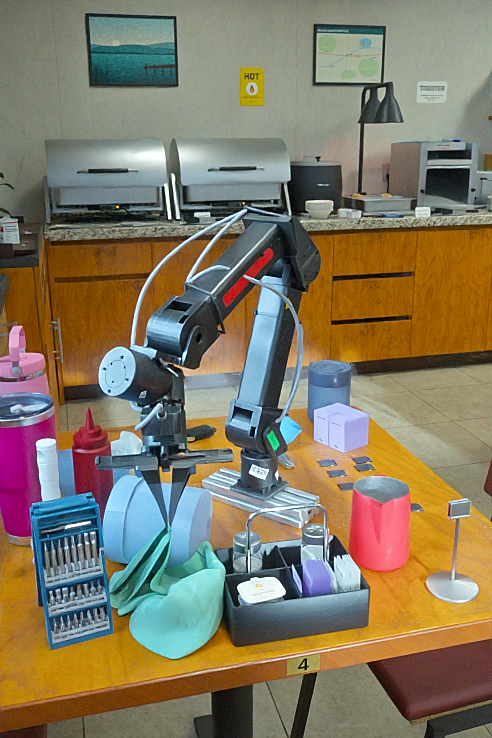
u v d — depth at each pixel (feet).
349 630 2.843
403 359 14.006
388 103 12.823
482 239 13.421
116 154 12.084
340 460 4.356
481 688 3.870
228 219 3.503
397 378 13.599
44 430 3.298
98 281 11.892
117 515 3.110
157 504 3.121
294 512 3.576
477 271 13.590
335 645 2.761
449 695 3.820
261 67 13.681
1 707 2.474
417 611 2.955
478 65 14.732
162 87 13.345
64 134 13.160
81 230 11.509
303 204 13.328
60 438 4.713
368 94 14.341
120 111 13.284
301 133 14.234
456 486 9.344
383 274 14.508
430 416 11.717
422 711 3.758
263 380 3.535
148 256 11.967
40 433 3.281
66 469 4.236
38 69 12.745
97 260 11.778
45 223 12.415
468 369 14.098
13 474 3.280
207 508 3.291
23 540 3.428
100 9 12.714
